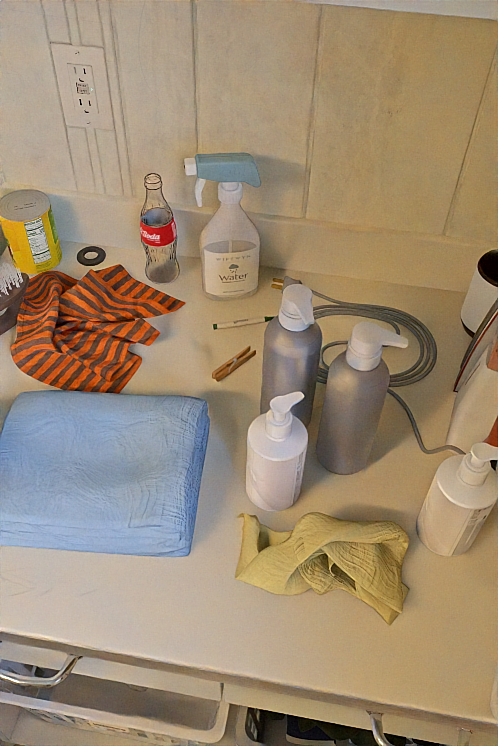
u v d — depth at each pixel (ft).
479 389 2.782
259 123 3.055
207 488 2.757
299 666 2.327
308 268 3.556
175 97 3.032
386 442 2.912
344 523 2.448
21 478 2.626
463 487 2.334
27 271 3.519
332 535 2.399
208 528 2.646
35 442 2.734
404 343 2.294
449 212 3.229
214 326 3.290
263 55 2.829
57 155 3.363
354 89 2.868
